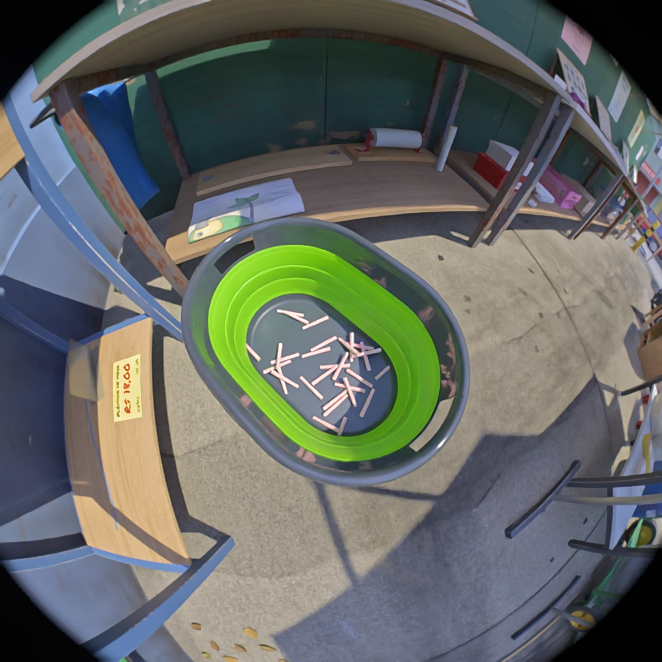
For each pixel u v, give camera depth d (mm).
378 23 211
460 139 890
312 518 459
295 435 384
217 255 455
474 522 431
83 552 173
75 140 135
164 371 602
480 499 460
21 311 261
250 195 623
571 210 854
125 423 368
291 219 485
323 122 745
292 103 632
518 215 1014
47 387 331
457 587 334
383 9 116
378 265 465
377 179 686
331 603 341
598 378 591
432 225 881
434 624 267
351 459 355
